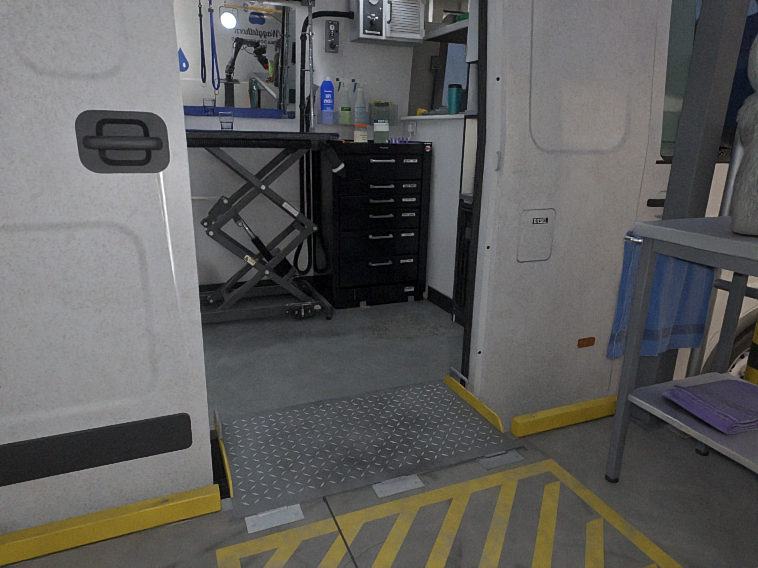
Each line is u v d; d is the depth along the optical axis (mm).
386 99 3358
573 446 1805
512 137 1819
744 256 1175
